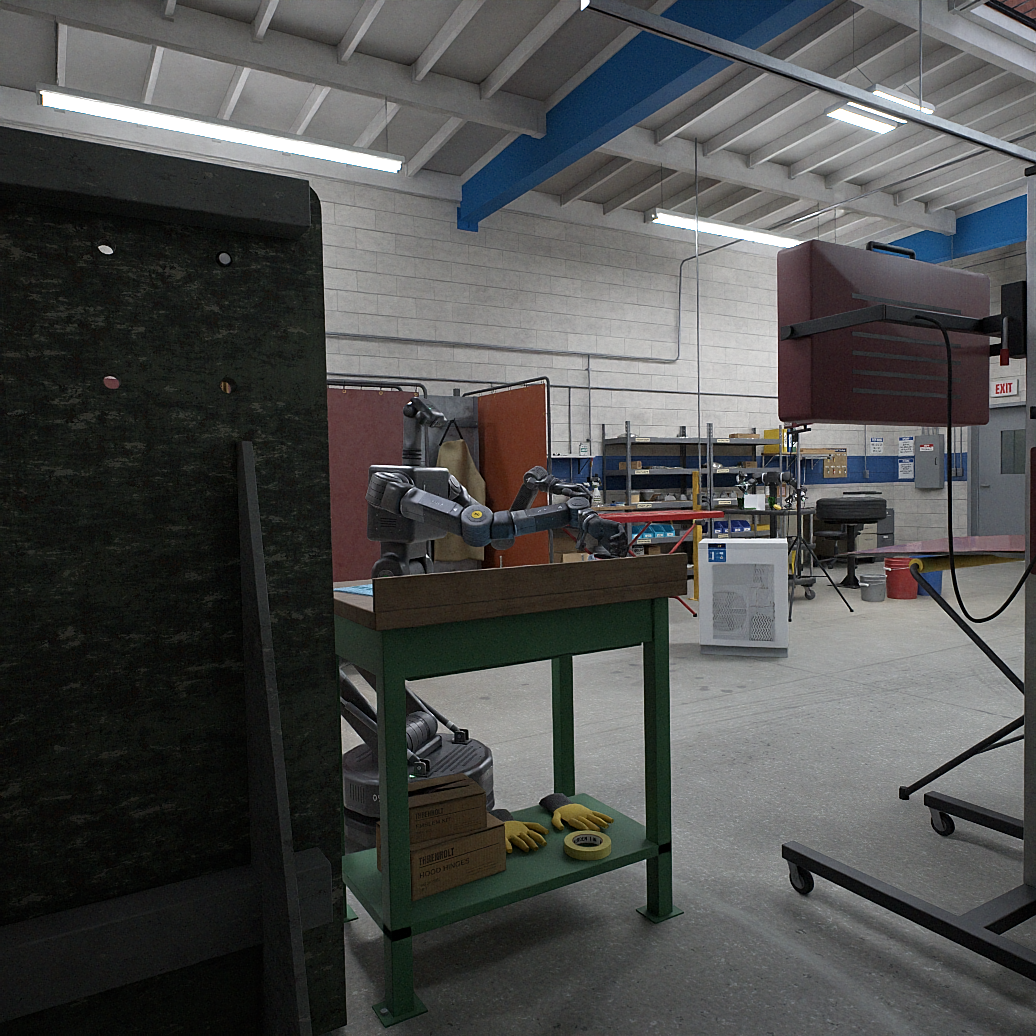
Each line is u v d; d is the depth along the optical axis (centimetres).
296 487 161.4
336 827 167.5
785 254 211.0
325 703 165.6
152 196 138.5
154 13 528.5
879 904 200.3
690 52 533.6
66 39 548.5
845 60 638.9
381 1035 169.3
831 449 1127.2
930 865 238.1
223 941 147.7
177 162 140.4
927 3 553.2
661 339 967.3
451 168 803.2
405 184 790.3
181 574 150.8
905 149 787.2
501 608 180.6
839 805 283.0
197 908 145.2
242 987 158.5
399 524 253.2
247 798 158.1
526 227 867.2
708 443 945.8
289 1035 137.1
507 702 426.3
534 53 612.9
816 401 206.6
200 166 142.3
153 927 141.5
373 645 178.4
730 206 907.2
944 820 256.2
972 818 247.1
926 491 1161.9
